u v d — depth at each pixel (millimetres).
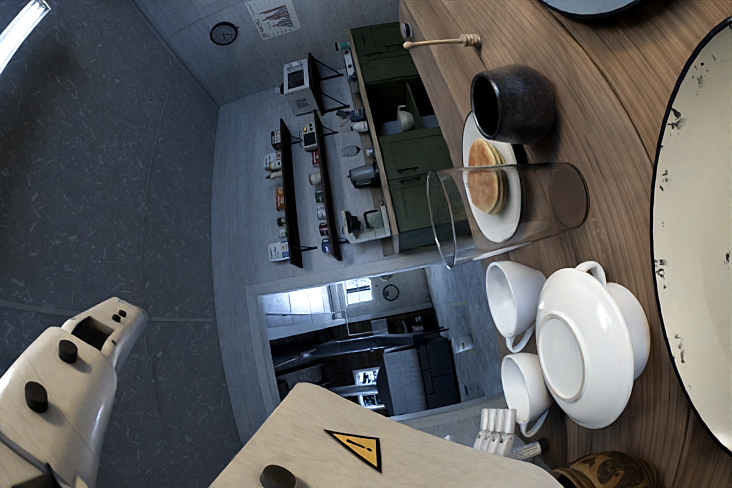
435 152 1848
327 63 2704
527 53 224
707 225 79
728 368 52
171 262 1859
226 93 2731
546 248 302
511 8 210
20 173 550
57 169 824
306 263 2353
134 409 1097
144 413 1162
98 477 583
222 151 2722
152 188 1721
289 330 3905
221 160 2695
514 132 228
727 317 61
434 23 451
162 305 1659
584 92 168
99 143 1156
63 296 829
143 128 1602
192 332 1929
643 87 105
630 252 161
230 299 2347
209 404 1839
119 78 1249
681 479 56
